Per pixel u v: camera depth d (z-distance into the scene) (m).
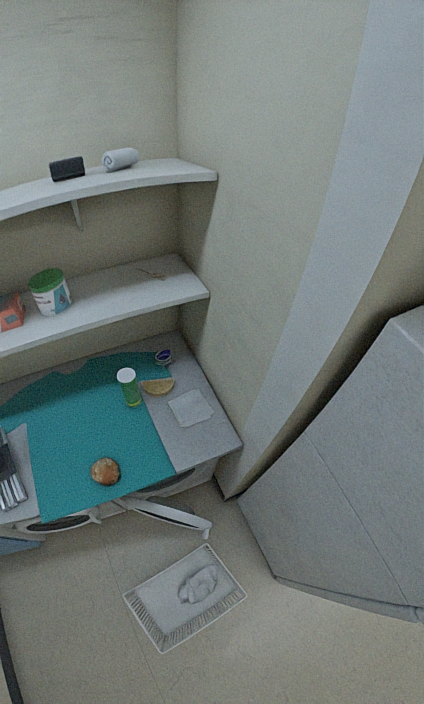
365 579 0.497
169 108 0.569
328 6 0.139
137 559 1.333
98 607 1.120
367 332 0.427
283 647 0.966
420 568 0.330
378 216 0.248
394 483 0.394
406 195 0.203
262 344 0.625
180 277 0.864
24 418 0.965
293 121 0.290
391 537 0.408
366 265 0.293
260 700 0.763
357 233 0.287
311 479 0.683
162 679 0.861
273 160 0.368
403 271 0.318
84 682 0.807
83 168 0.504
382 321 0.423
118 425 0.968
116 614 1.102
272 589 1.207
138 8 0.324
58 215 0.697
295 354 0.512
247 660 0.931
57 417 0.978
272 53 0.245
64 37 0.331
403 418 0.359
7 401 1.013
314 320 0.429
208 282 0.815
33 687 0.734
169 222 0.875
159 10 0.340
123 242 0.866
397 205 0.218
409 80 0.132
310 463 0.672
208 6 0.274
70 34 0.330
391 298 0.367
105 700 0.750
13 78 0.359
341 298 0.355
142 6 0.322
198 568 1.306
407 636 0.871
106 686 0.807
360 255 0.296
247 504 1.352
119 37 0.373
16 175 0.550
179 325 1.303
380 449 0.420
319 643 0.955
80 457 0.878
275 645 0.979
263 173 0.405
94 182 0.470
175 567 1.308
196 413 1.002
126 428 0.962
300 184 0.341
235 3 0.229
